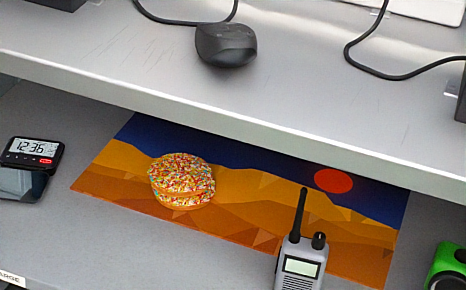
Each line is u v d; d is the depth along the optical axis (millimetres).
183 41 869
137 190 1212
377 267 1123
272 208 1208
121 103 799
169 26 894
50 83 818
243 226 1167
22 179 1182
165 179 1147
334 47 891
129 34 870
